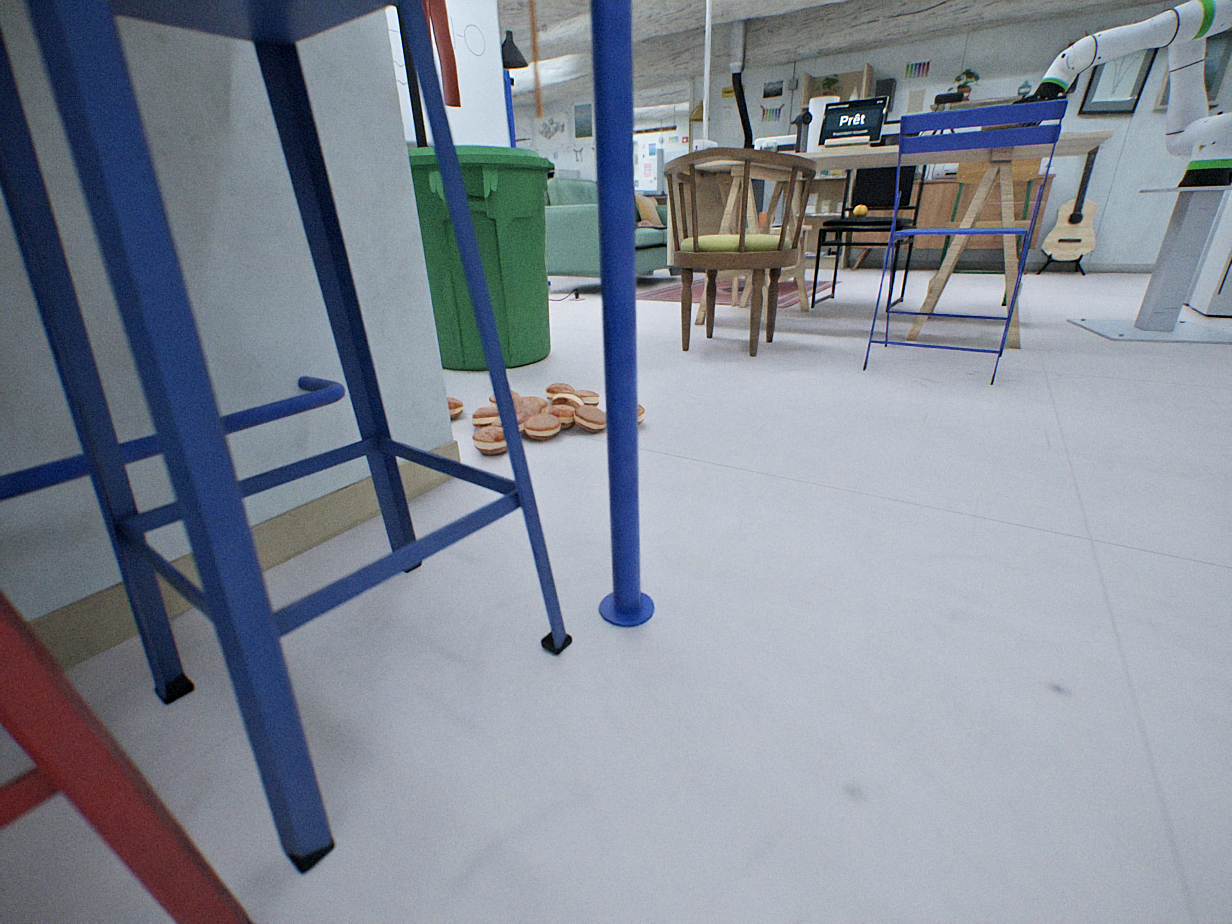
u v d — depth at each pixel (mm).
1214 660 698
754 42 5109
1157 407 1566
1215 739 596
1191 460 1240
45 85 624
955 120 1676
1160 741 595
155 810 375
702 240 2142
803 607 811
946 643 737
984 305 3266
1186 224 2271
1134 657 706
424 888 481
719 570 900
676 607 817
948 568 890
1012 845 502
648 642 752
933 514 1048
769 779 566
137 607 616
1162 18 2042
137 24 678
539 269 2114
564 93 6303
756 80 5491
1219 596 811
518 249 2000
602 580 883
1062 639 738
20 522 675
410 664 725
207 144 760
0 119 455
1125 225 4523
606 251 604
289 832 487
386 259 1019
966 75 4615
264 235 841
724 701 658
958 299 3505
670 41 5462
